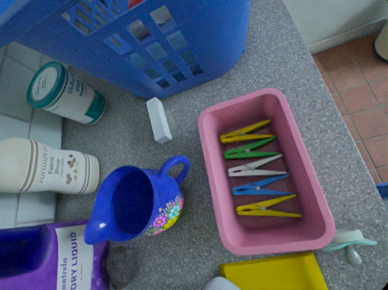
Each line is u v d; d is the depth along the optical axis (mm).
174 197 267
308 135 287
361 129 1010
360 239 208
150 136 401
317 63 1193
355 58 1117
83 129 491
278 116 273
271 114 294
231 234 249
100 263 333
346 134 269
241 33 300
